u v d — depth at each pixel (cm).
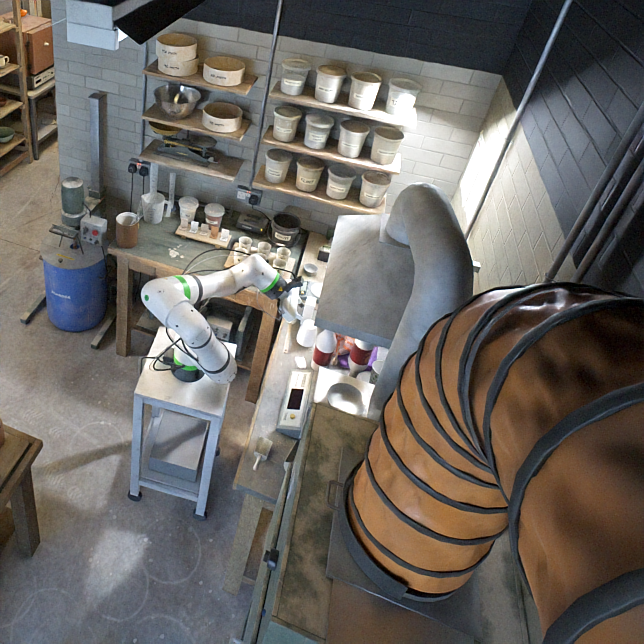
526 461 48.0
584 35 164.7
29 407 311.9
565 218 145.2
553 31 186.3
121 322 331.2
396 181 291.1
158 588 241.4
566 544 40.5
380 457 110.4
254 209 325.2
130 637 226.0
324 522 127.7
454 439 85.2
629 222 114.4
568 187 148.4
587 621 35.4
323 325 178.5
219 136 286.7
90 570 245.4
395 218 180.9
